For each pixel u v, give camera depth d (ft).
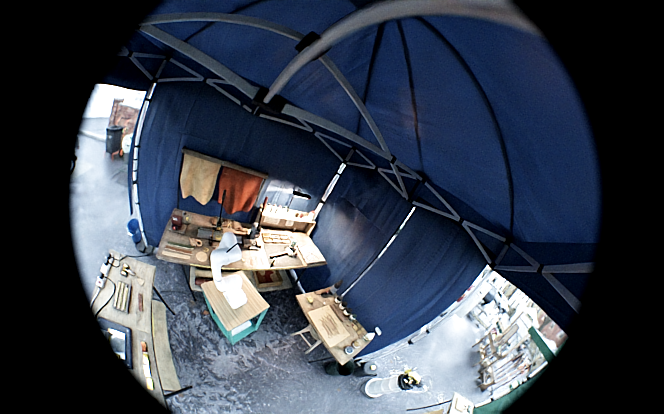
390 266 3.803
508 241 1.449
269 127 3.618
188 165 2.317
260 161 3.996
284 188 5.124
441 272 2.737
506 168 1.073
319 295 4.120
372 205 4.772
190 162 2.327
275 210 4.975
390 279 3.678
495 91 0.468
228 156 3.271
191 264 1.864
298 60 0.360
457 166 2.069
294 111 1.048
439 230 3.077
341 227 5.472
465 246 2.462
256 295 2.516
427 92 1.474
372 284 4.032
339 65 1.934
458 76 0.874
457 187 2.510
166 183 2.077
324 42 0.252
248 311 2.018
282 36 1.133
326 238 5.976
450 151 1.964
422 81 1.383
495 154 1.161
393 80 1.796
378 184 4.727
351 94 1.271
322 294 4.120
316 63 1.871
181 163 2.157
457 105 1.233
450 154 2.015
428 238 3.245
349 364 2.766
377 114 2.953
